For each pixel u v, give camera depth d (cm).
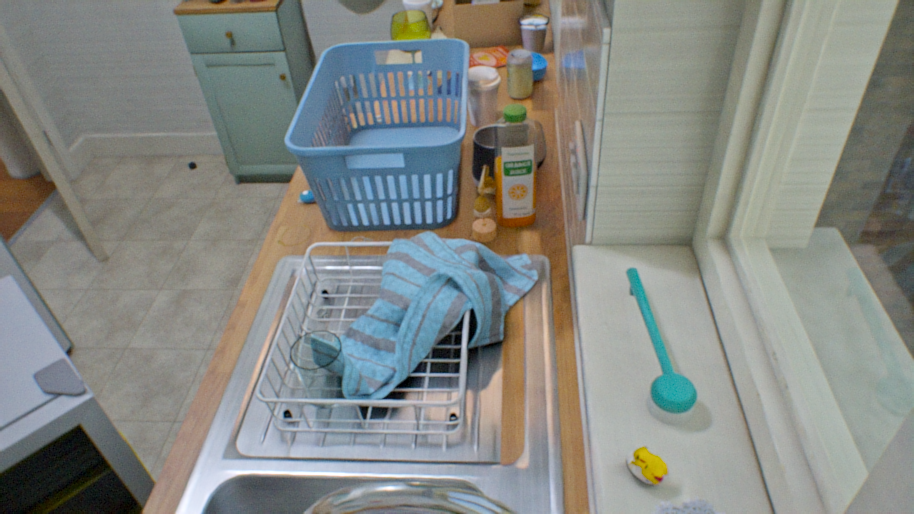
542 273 119.1
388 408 99.3
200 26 259.1
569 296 114.7
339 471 91.4
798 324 75.0
